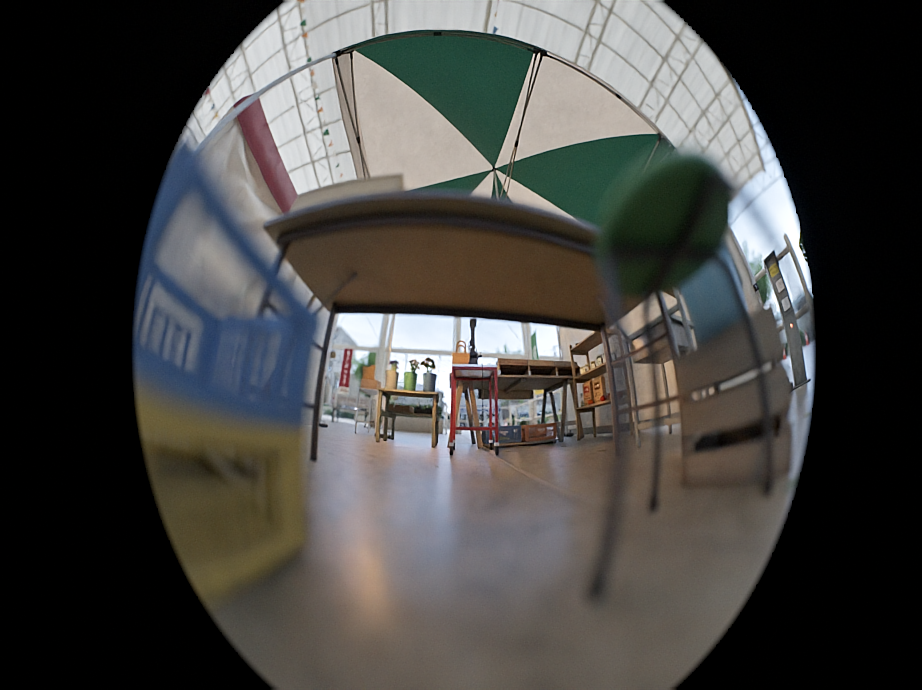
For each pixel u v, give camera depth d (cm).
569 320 103.7
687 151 7.7
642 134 96.2
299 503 17.4
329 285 73.3
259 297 120.6
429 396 229.8
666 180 11.6
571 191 195.2
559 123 127.6
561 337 331.6
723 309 20.4
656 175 11.9
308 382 23.3
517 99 113.6
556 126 132.3
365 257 62.4
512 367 232.2
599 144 134.7
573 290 79.6
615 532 13.8
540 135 149.9
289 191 128.2
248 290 103.2
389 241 57.5
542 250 61.5
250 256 10.5
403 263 67.3
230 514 8.9
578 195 194.4
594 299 84.1
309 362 23.7
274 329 23.5
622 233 20.4
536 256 64.3
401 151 152.4
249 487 9.5
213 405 6.5
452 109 130.0
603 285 74.1
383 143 136.7
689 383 29.6
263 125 53.5
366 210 45.9
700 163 7.1
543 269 69.8
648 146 100.9
